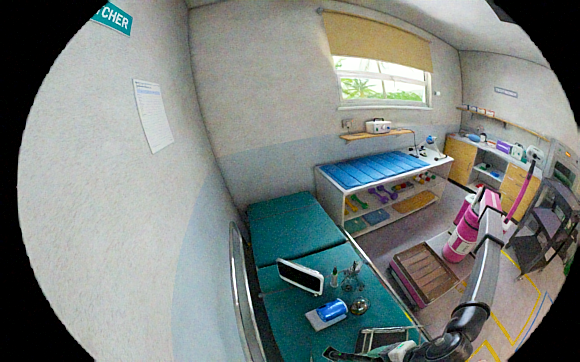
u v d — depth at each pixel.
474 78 1.337
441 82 1.545
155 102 0.434
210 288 0.511
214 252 0.720
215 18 0.670
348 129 1.524
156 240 0.341
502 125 1.254
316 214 1.234
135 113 0.320
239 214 1.703
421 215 1.799
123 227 0.232
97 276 0.106
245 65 1.016
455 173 2.117
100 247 0.145
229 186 1.515
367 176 1.329
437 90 1.601
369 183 1.262
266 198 1.703
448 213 1.709
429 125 1.866
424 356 0.100
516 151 1.008
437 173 1.808
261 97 1.201
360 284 0.697
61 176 0.077
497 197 0.522
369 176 1.340
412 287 0.882
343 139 1.615
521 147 0.935
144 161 0.372
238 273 0.925
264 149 1.441
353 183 1.257
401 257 1.109
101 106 0.167
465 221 0.774
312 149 1.577
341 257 0.869
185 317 0.279
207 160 1.090
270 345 0.680
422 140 1.961
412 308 0.876
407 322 0.450
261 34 0.889
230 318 0.509
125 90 0.247
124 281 0.167
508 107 0.993
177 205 0.531
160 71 0.439
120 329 0.076
